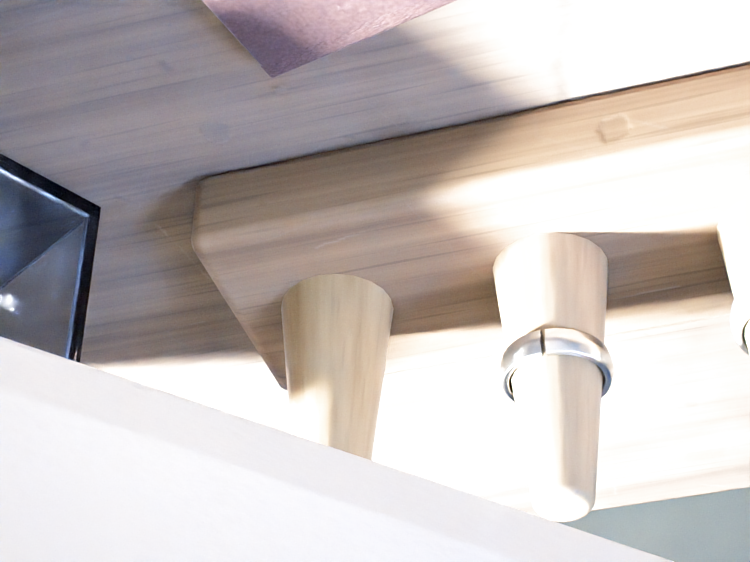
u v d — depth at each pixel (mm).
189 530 51
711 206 336
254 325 366
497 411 420
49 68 336
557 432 321
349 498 56
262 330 367
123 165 357
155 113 345
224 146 352
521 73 335
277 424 426
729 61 332
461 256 348
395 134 349
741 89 328
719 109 326
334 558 52
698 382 410
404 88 339
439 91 339
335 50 320
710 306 359
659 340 398
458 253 347
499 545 57
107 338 401
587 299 336
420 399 417
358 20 314
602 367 330
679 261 348
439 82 338
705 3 321
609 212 337
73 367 59
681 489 445
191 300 390
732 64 333
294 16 314
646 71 335
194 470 54
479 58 333
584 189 333
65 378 58
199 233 348
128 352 405
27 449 52
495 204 336
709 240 343
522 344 330
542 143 335
